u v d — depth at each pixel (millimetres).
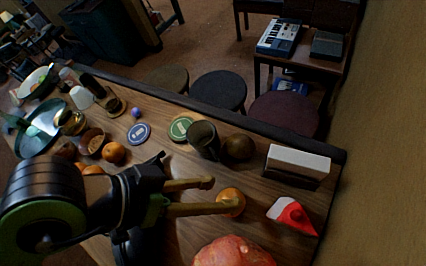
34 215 120
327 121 1051
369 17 708
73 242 135
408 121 220
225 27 2435
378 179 251
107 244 475
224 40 2290
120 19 2003
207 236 440
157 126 639
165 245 447
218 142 508
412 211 155
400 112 250
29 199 121
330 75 914
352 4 844
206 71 2068
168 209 225
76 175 177
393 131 255
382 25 476
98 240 485
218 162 529
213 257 338
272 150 385
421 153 173
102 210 167
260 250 349
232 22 2465
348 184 367
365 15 826
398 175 203
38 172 145
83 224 153
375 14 603
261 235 417
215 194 487
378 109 345
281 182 463
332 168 454
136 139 623
